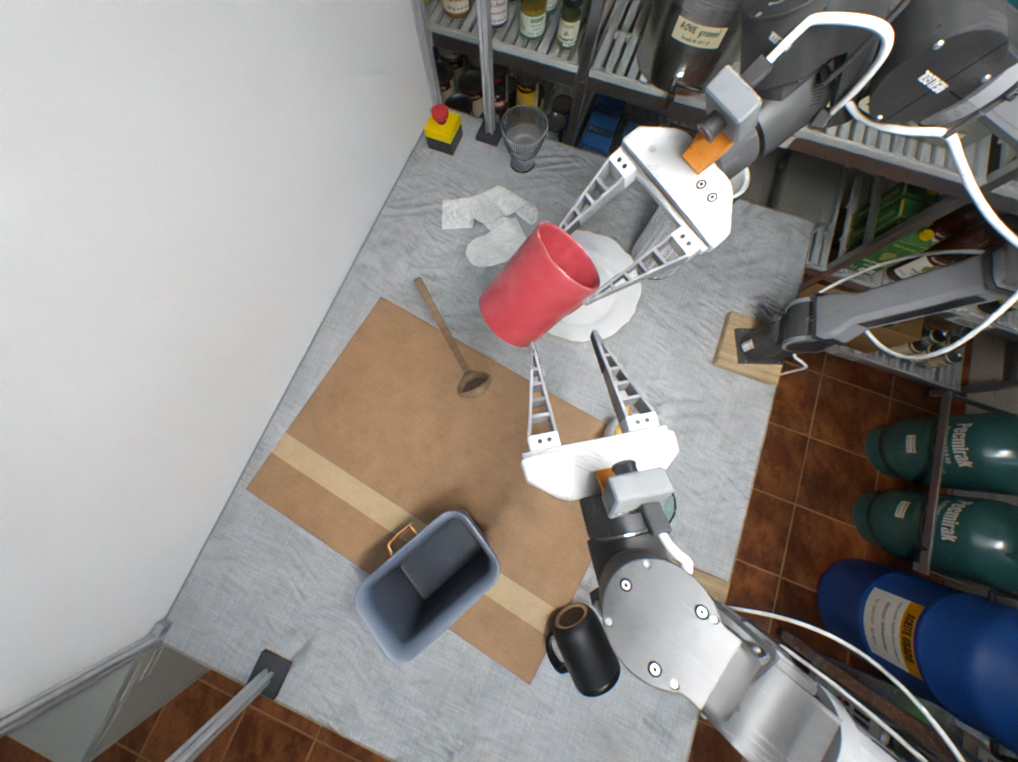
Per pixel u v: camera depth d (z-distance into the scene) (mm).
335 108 562
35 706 439
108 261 360
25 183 290
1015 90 207
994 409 1229
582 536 627
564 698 579
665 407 678
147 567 542
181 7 342
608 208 772
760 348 632
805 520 1477
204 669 1059
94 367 382
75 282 342
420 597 603
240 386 586
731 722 184
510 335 327
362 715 579
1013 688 885
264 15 415
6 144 274
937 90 215
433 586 611
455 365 698
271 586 623
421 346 708
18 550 378
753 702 184
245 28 401
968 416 1234
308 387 699
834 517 1478
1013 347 1408
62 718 771
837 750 178
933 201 977
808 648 1246
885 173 798
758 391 681
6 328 310
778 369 671
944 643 995
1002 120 228
